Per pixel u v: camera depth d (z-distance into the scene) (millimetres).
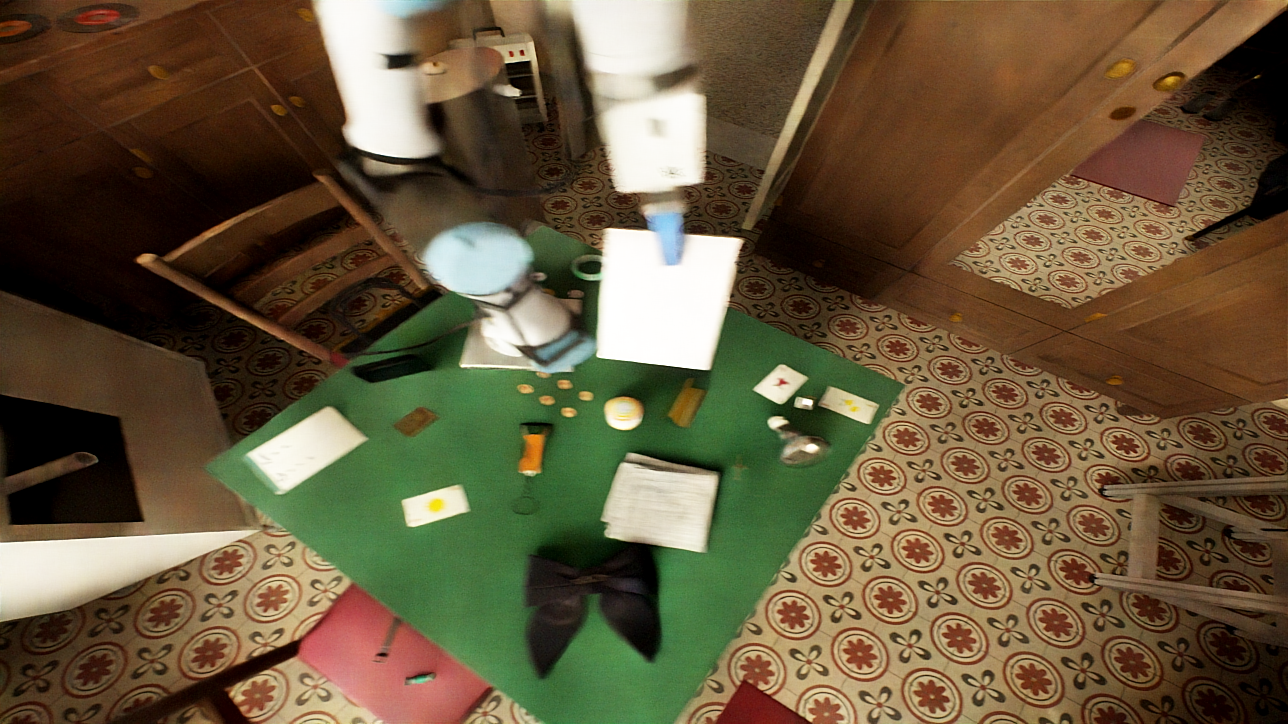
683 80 262
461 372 738
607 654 552
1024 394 1529
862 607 1216
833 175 1233
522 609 575
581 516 630
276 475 649
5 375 884
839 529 1312
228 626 1181
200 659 1146
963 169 1046
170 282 1442
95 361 1095
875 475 1390
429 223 313
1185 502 1228
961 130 977
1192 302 1041
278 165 1450
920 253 1308
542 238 883
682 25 238
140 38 1047
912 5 841
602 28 234
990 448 1435
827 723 1095
